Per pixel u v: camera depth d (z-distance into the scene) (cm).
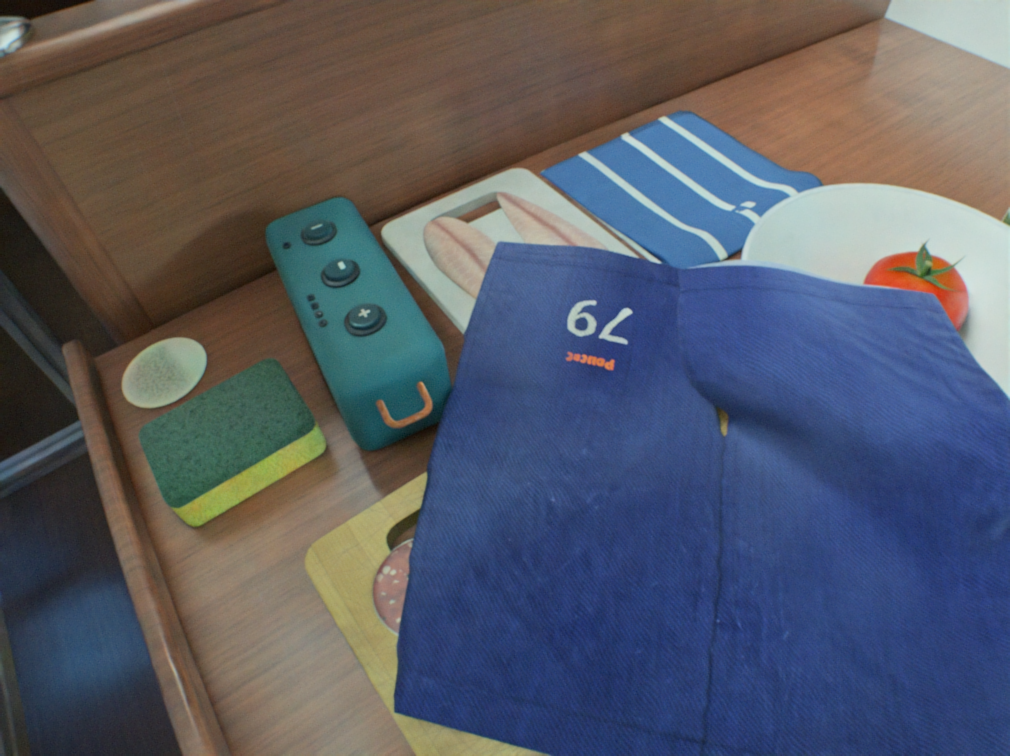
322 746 29.3
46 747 104.3
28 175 35.6
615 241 49.4
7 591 122.4
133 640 115.8
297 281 39.6
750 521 35.1
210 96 39.6
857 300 35.7
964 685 27.1
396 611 31.9
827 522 34.8
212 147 41.8
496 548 33.6
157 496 38.3
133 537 33.9
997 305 39.4
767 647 29.8
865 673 28.9
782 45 69.7
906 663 29.0
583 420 38.7
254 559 35.6
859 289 36.6
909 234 42.6
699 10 59.2
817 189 42.2
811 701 28.1
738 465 37.2
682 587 31.8
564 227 49.1
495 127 54.8
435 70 47.9
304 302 38.4
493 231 50.7
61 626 117.7
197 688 29.7
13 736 39.9
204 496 35.6
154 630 30.5
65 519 132.5
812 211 42.4
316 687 31.1
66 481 138.6
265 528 36.7
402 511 35.6
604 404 39.6
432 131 51.4
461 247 48.0
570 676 29.5
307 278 39.5
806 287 36.0
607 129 61.2
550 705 28.8
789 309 34.7
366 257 40.5
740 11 62.4
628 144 58.4
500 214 52.0
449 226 49.9
